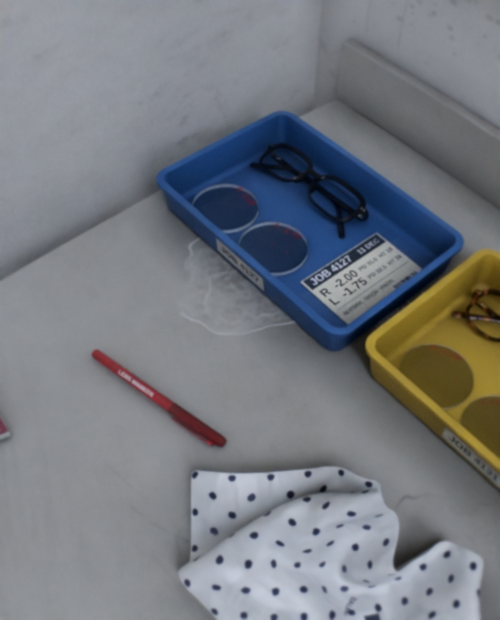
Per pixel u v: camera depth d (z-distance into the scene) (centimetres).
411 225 70.7
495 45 66.2
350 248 70.7
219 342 64.1
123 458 56.9
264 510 52.4
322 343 62.9
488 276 67.1
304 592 47.9
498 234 73.0
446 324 65.3
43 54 61.5
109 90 69.5
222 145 74.2
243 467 56.8
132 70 69.8
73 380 61.3
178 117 78.4
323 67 87.8
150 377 61.7
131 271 68.8
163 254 70.2
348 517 46.7
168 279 68.3
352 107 85.0
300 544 47.3
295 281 68.0
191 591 47.7
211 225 66.9
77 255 69.9
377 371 60.1
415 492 55.6
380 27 76.8
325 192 74.4
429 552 48.7
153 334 64.4
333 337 60.9
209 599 47.7
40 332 64.2
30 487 55.0
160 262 69.6
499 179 73.0
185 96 77.1
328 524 47.1
